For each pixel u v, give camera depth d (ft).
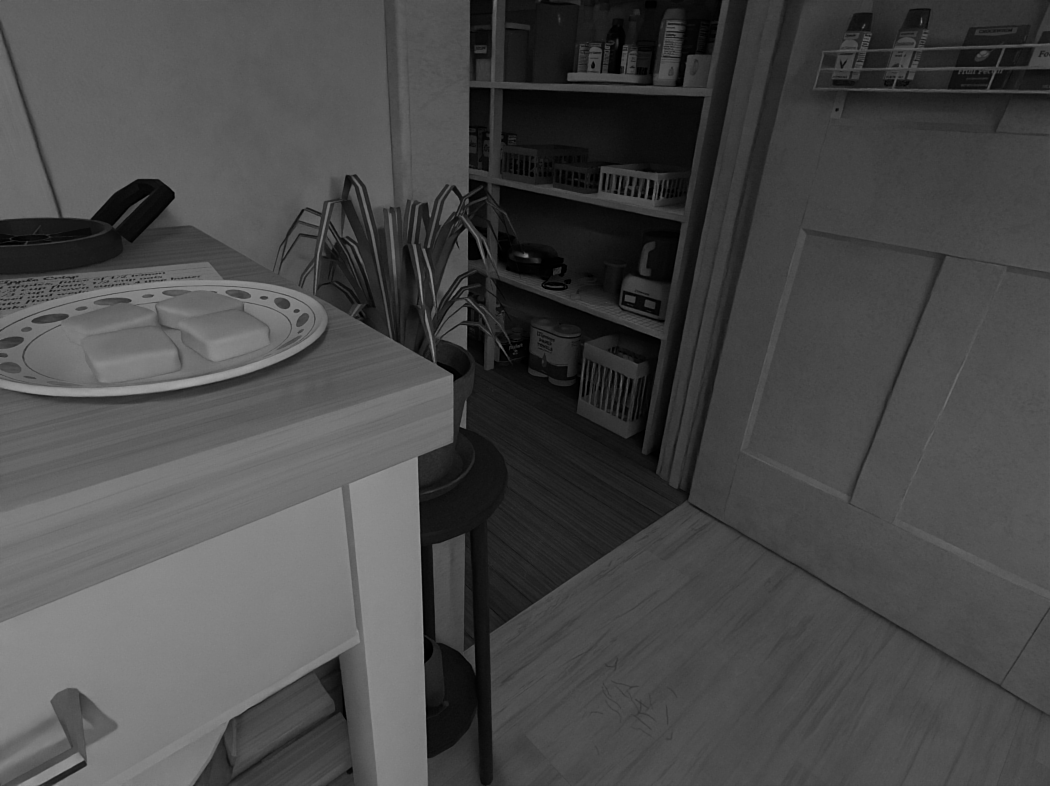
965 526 3.858
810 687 3.868
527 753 3.385
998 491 3.669
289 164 2.061
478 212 8.744
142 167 1.786
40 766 0.673
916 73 3.437
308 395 0.857
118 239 1.453
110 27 1.626
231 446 0.742
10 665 0.702
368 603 1.083
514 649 4.007
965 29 3.233
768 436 4.760
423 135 2.294
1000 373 3.503
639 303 6.051
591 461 6.139
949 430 3.779
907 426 3.924
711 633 4.214
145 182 1.552
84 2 1.576
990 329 3.484
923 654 4.156
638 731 3.535
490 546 4.907
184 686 0.874
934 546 3.996
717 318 4.962
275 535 0.881
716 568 4.806
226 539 0.829
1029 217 3.201
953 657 4.099
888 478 4.104
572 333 7.400
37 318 0.952
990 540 3.773
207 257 1.491
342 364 0.958
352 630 1.072
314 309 1.042
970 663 4.027
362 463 0.891
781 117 4.015
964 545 3.892
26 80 1.557
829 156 3.854
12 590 0.636
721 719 3.633
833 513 4.475
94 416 0.776
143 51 1.690
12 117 1.517
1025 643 3.750
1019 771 3.462
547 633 4.139
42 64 1.565
